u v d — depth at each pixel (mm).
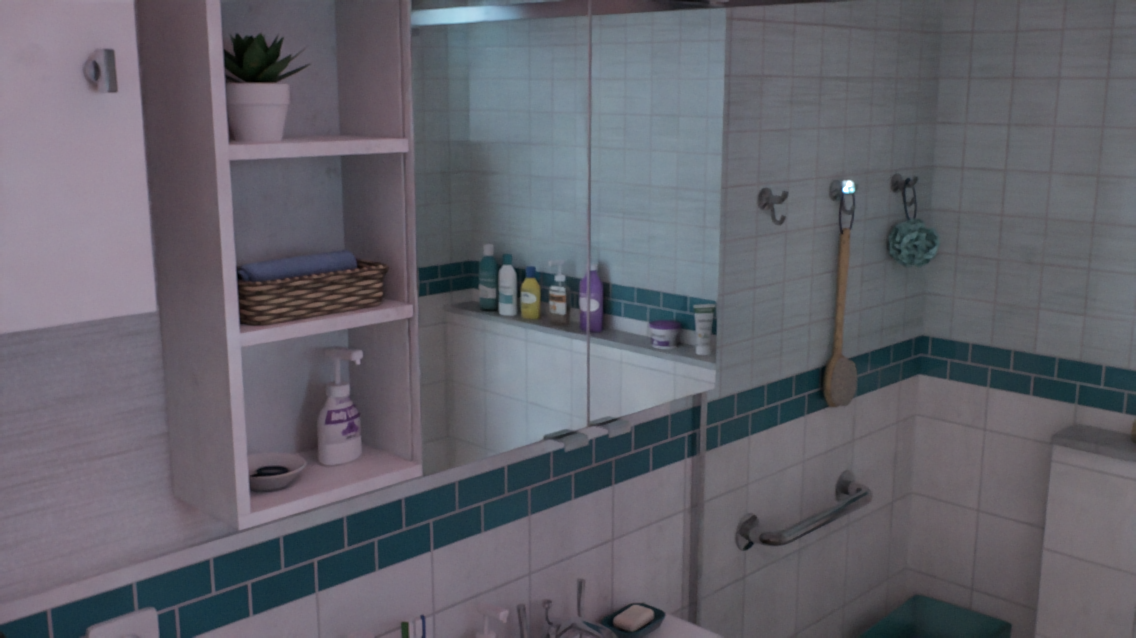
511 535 1811
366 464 1456
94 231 1124
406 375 1449
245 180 1388
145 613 1366
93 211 1120
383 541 1625
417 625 1606
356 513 1583
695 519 2141
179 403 1339
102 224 1128
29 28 1053
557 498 1876
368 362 1504
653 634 1968
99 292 1136
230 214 1216
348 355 1420
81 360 1283
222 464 1285
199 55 1187
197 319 1276
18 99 1055
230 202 1214
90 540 1321
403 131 1385
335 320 1336
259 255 1417
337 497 1371
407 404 1456
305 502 1339
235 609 1466
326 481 1393
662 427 2049
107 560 1340
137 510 1358
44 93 1071
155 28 1246
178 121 1240
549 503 1863
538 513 1848
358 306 1379
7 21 1039
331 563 1565
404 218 1405
